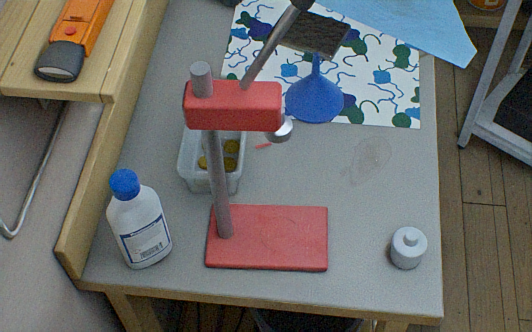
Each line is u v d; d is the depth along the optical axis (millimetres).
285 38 1308
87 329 1133
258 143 1180
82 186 1017
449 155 2246
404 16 1367
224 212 984
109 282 1024
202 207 1102
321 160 1155
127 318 1199
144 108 1234
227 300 1021
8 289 828
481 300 1931
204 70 738
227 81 782
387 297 1000
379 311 990
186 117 779
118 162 1161
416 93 1243
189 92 772
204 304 1756
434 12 1375
